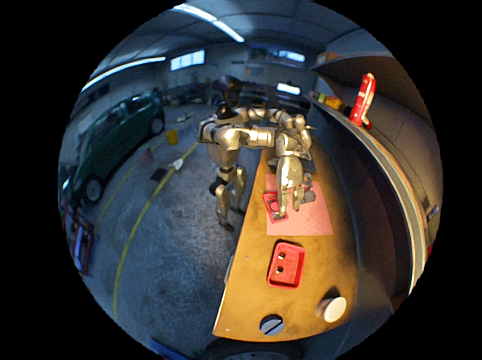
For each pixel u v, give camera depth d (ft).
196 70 12.056
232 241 3.866
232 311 0.725
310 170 2.060
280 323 0.577
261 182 1.898
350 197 1.816
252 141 1.030
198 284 2.683
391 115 0.648
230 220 4.382
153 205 4.207
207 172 5.856
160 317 1.285
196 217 4.258
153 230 3.517
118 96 6.544
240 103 14.842
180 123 10.027
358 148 1.699
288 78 11.799
